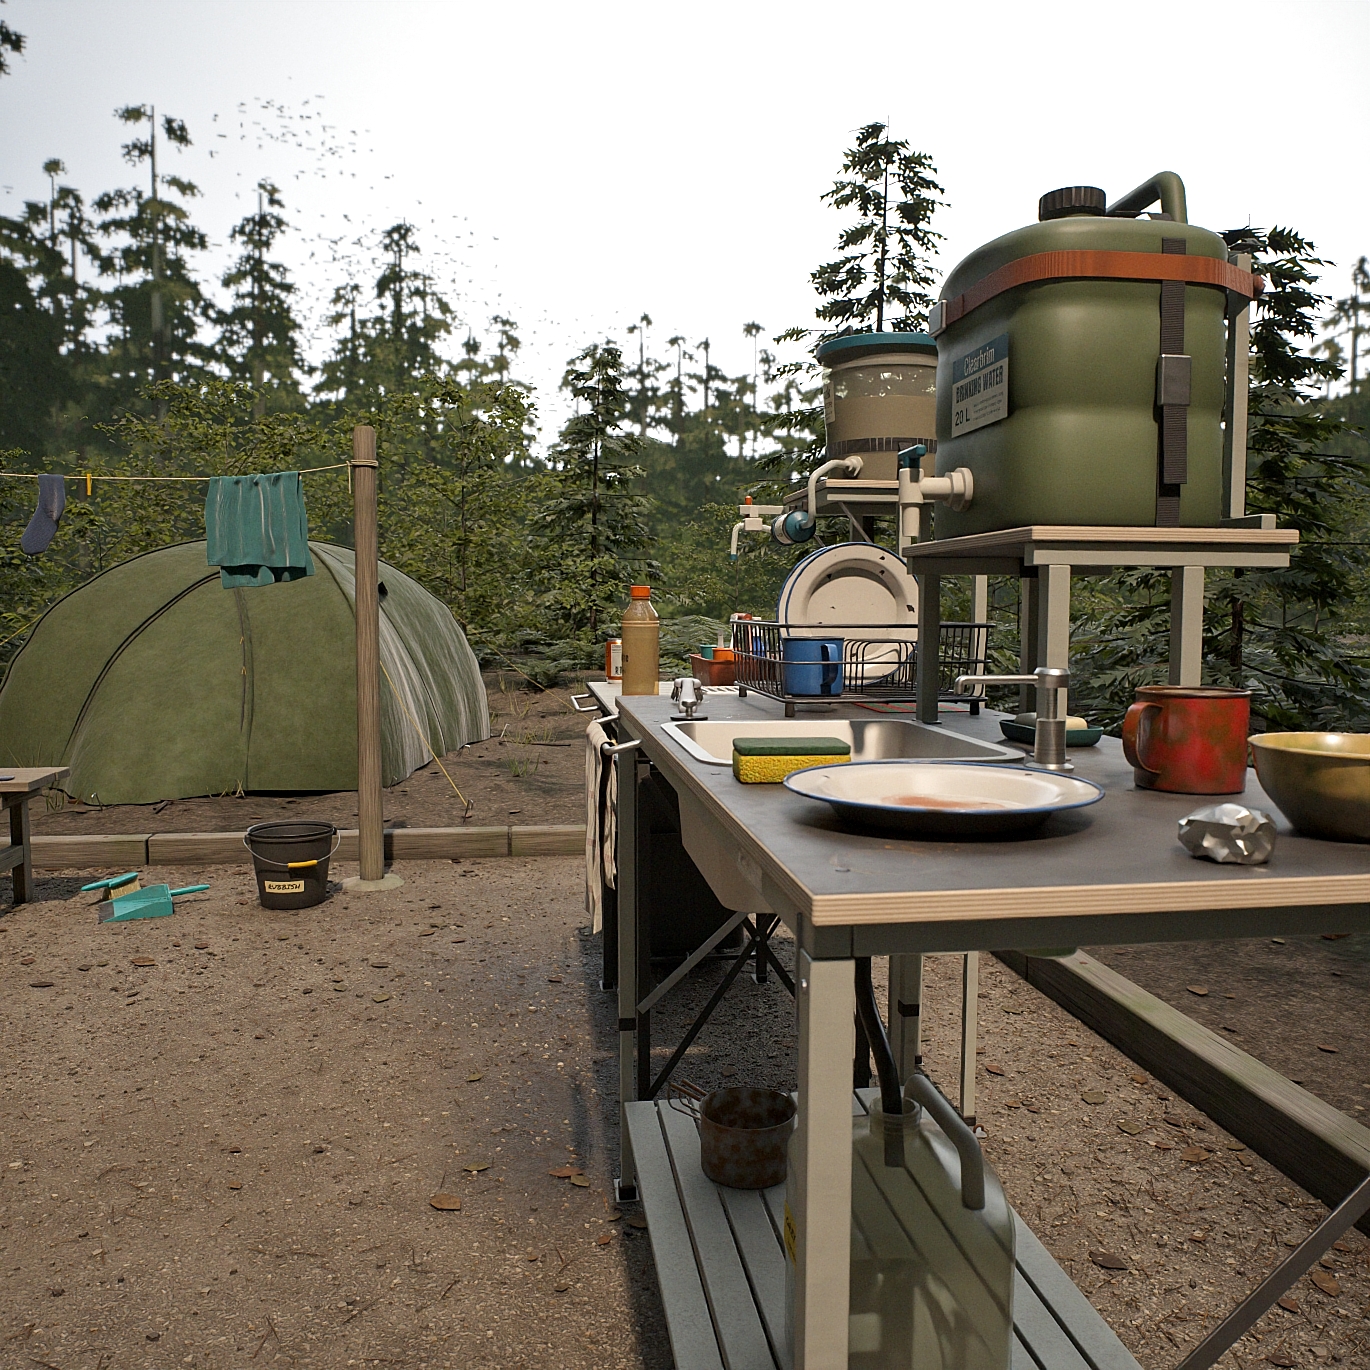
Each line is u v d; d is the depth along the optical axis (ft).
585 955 10.590
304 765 18.841
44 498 12.517
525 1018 8.963
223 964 10.269
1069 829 2.466
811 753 3.095
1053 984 9.346
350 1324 5.102
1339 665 18.549
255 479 12.782
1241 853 2.108
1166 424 3.613
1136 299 3.611
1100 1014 8.572
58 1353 4.865
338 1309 5.205
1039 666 3.608
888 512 7.732
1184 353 3.640
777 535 7.309
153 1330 5.037
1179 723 2.912
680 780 3.664
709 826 3.091
